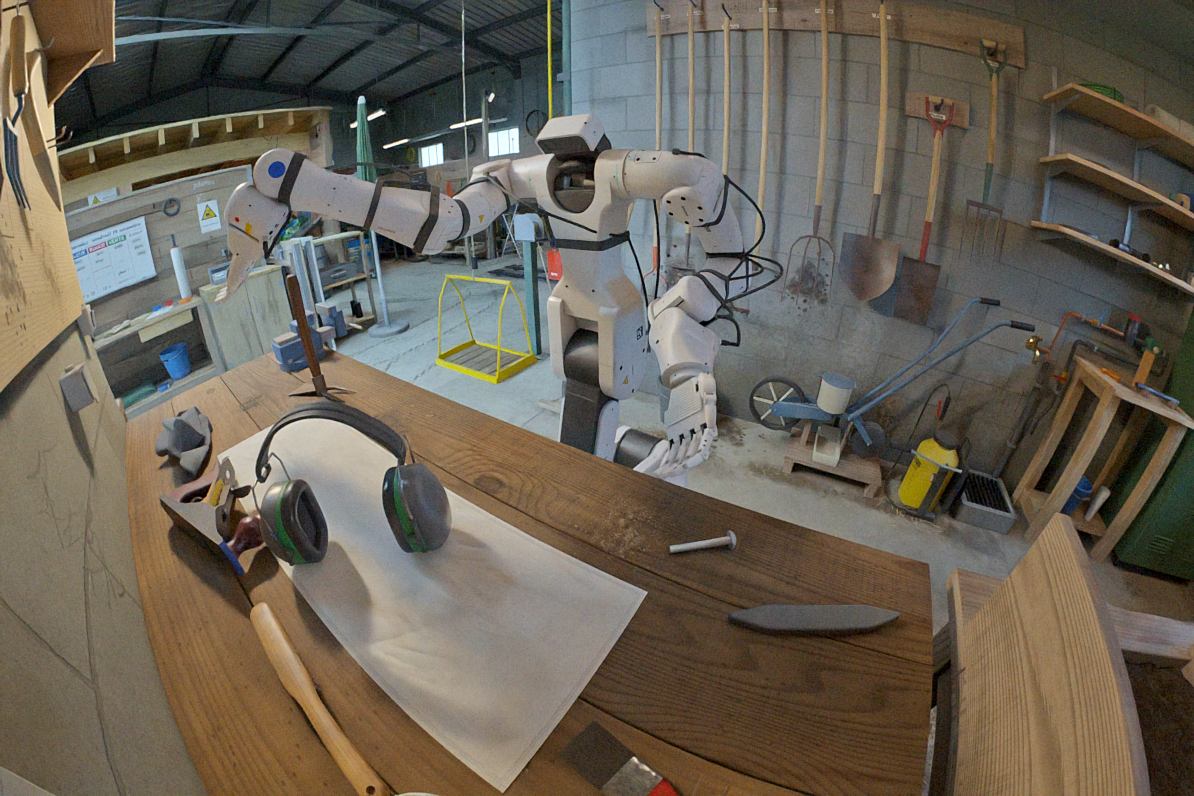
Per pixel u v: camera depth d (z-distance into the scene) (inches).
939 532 55.05
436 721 10.93
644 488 22.53
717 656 13.38
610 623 15.05
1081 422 44.14
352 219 23.40
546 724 11.19
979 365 56.48
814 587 15.70
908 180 52.61
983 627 10.74
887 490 66.79
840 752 8.97
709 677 12.62
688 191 25.05
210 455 23.77
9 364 5.91
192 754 6.90
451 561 17.76
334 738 8.67
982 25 30.02
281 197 19.44
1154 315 27.36
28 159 7.62
